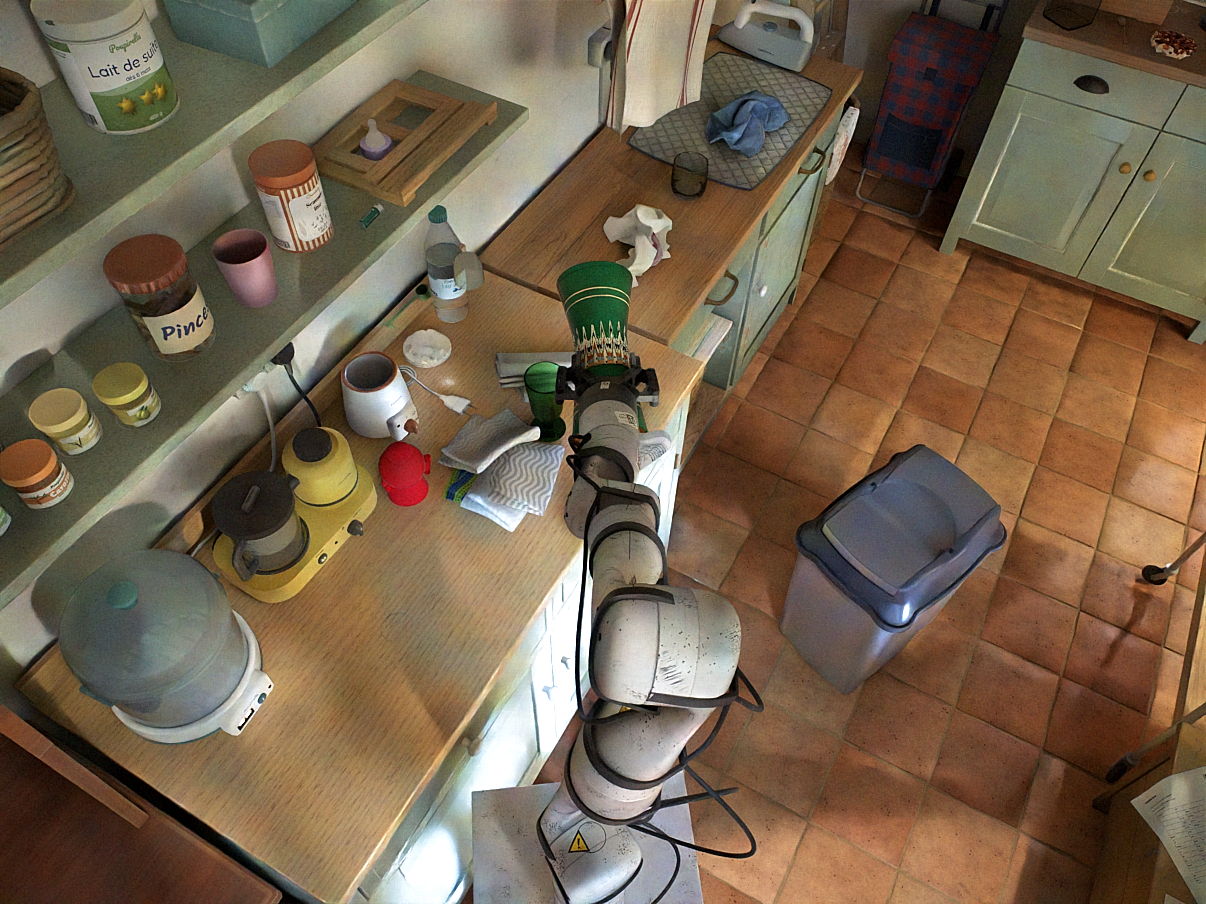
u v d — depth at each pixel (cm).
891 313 322.5
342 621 147.7
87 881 123.8
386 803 131.0
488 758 171.5
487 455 163.4
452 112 150.6
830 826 217.9
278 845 127.2
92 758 159.6
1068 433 292.4
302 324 125.1
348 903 132.2
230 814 129.5
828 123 241.5
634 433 110.4
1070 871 213.5
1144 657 246.5
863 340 314.3
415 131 147.1
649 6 157.5
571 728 230.2
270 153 124.5
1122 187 291.1
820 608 220.6
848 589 202.7
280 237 130.1
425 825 150.3
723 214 214.8
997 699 238.2
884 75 358.5
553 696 181.9
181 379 117.1
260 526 138.1
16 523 103.7
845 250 341.8
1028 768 227.6
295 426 167.1
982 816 220.3
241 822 128.9
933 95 318.1
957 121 321.1
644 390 121.0
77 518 104.3
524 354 176.3
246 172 135.8
